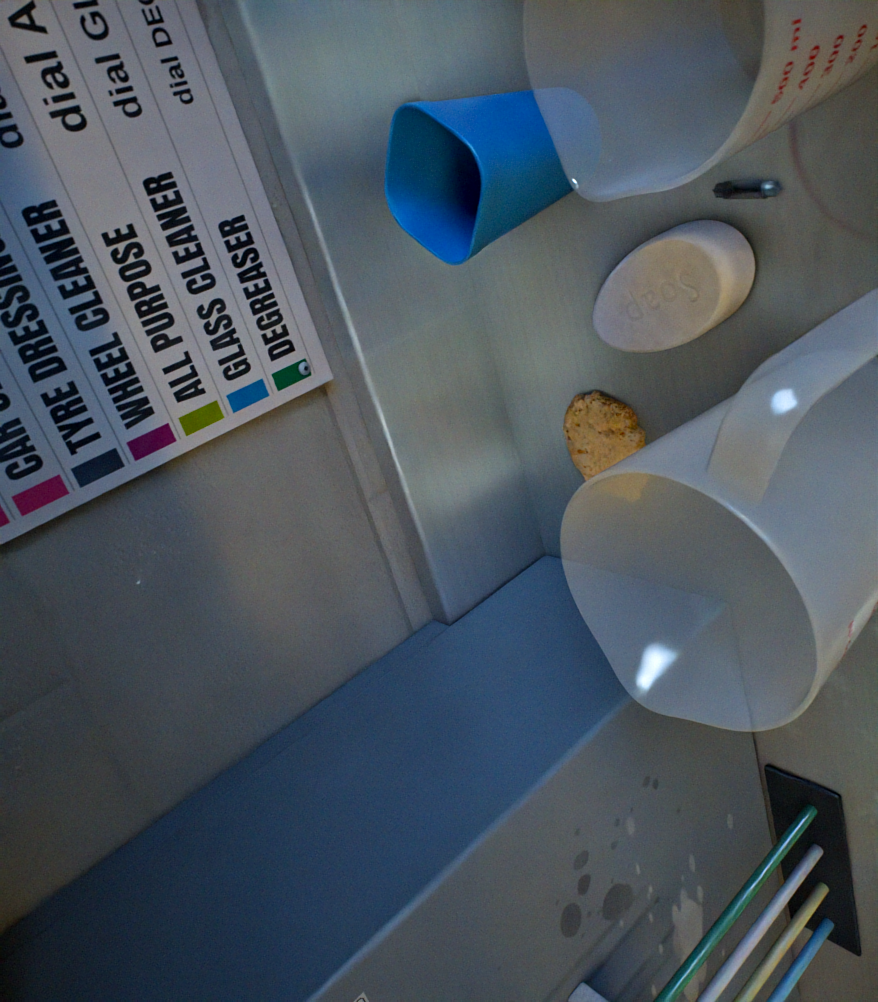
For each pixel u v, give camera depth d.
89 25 0.402
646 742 0.477
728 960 0.504
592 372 0.511
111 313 0.426
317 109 0.467
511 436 0.596
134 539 0.457
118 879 0.447
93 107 0.408
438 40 0.477
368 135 0.489
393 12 0.489
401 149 0.403
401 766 0.463
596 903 0.467
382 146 0.496
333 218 0.482
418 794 0.440
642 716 0.471
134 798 0.478
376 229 0.502
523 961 0.433
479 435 0.577
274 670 0.524
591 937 0.469
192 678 0.490
